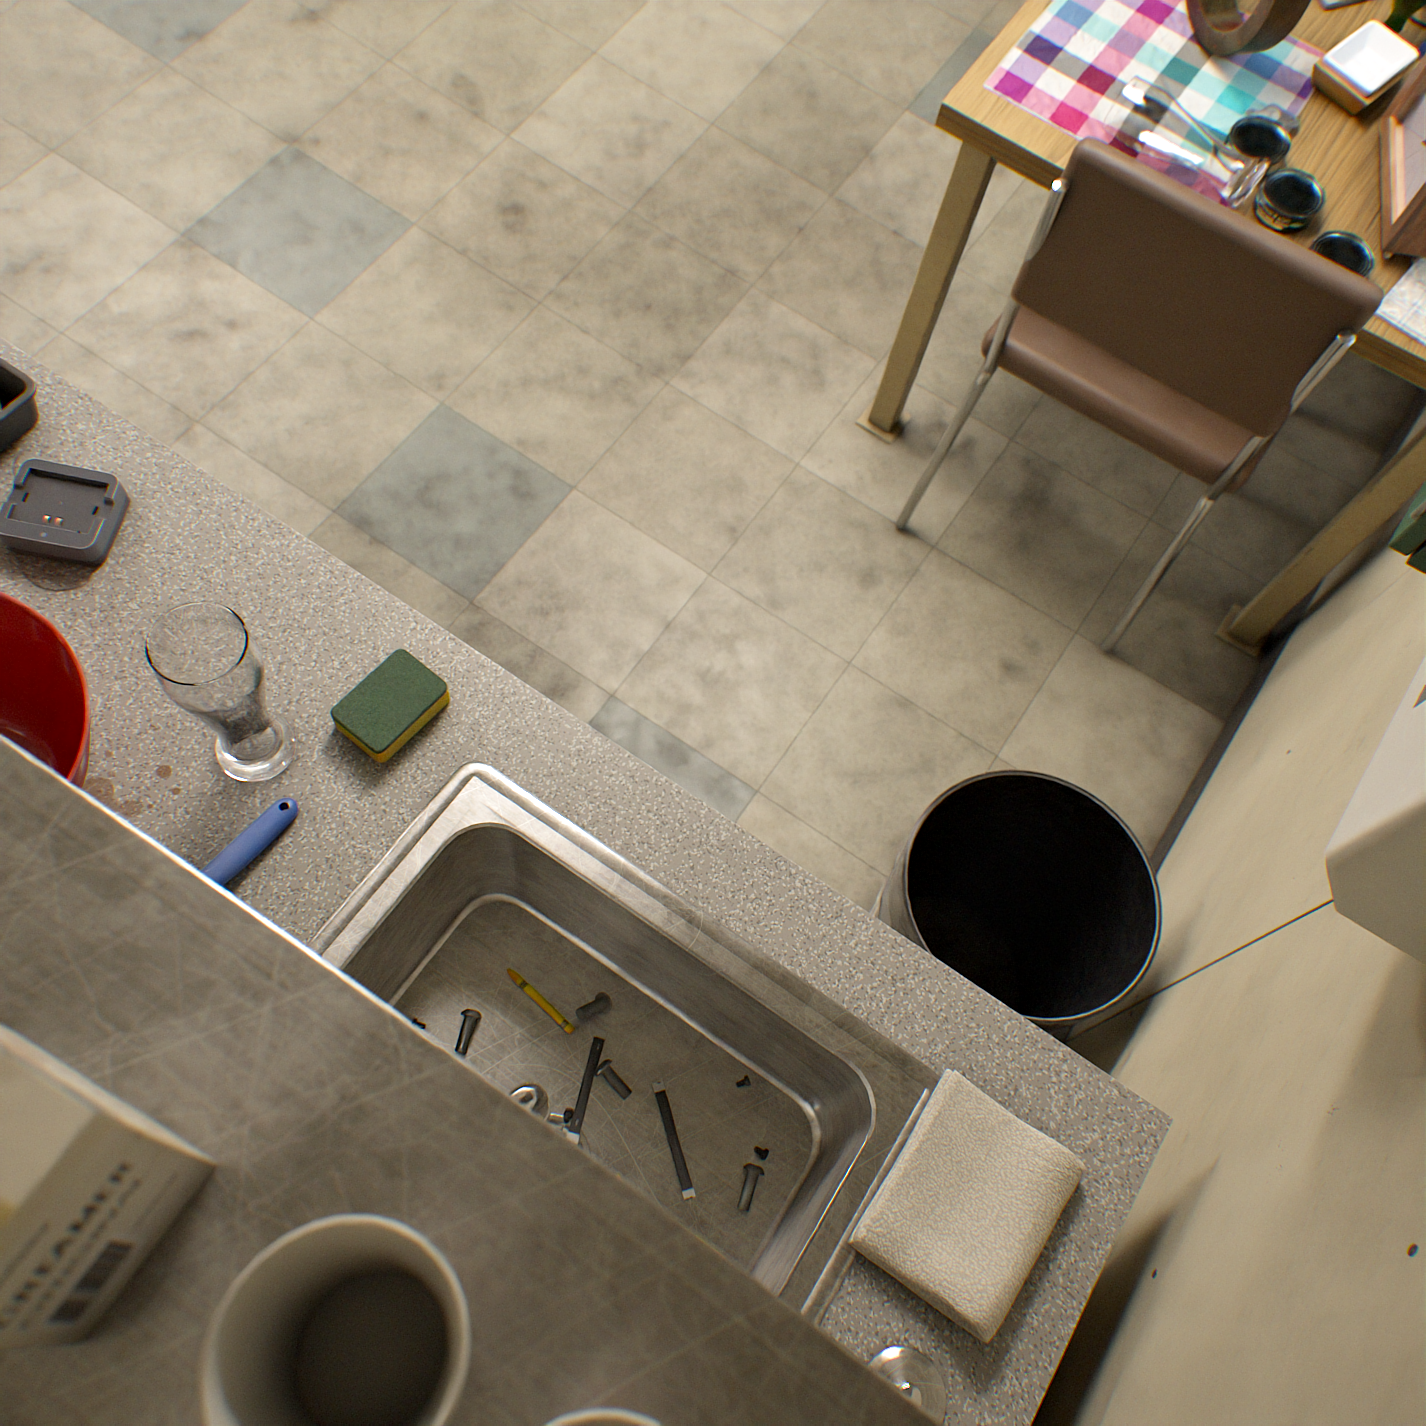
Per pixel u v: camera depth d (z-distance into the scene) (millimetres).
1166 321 1839
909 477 2584
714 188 2837
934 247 2196
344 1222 448
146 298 2574
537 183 2793
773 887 1264
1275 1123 1150
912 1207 1136
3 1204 390
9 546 1319
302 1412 497
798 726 2340
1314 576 2273
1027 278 1916
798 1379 526
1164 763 2381
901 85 3011
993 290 2797
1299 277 1684
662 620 2401
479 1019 1354
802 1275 1126
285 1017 563
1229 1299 1037
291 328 2581
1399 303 1870
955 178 2072
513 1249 535
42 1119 400
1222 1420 943
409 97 2850
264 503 2418
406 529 2426
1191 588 2539
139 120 2746
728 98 2945
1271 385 1823
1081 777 2353
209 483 1384
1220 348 1823
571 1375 519
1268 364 1801
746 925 1246
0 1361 506
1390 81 1998
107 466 1381
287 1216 532
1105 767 2366
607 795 1286
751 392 2631
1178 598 2527
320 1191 537
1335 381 2778
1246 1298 1013
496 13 2974
